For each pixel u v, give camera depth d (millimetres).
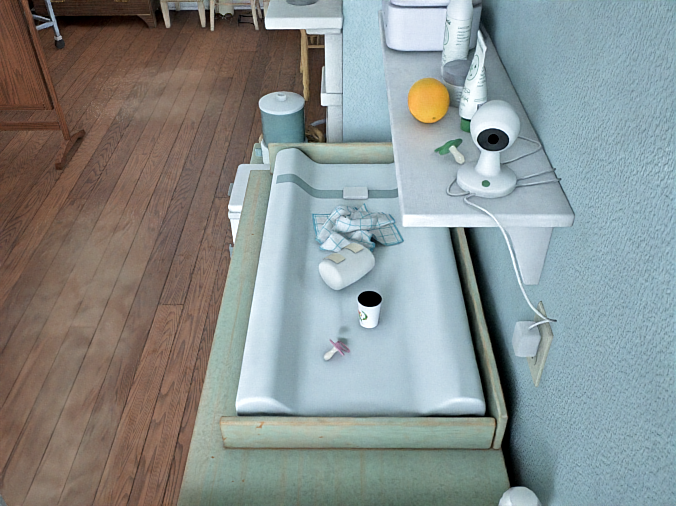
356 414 1045
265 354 1085
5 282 2668
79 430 2095
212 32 4894
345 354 1146
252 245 1466
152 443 2054
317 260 1352
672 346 566
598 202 732
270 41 4738
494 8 1243
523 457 1041
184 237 2895
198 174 3311
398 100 1057
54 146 3554
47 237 2906
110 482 1947
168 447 2042
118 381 2253
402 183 862
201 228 2947
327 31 1687
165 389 2223
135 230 2940
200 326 2458
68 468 1986
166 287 2634
